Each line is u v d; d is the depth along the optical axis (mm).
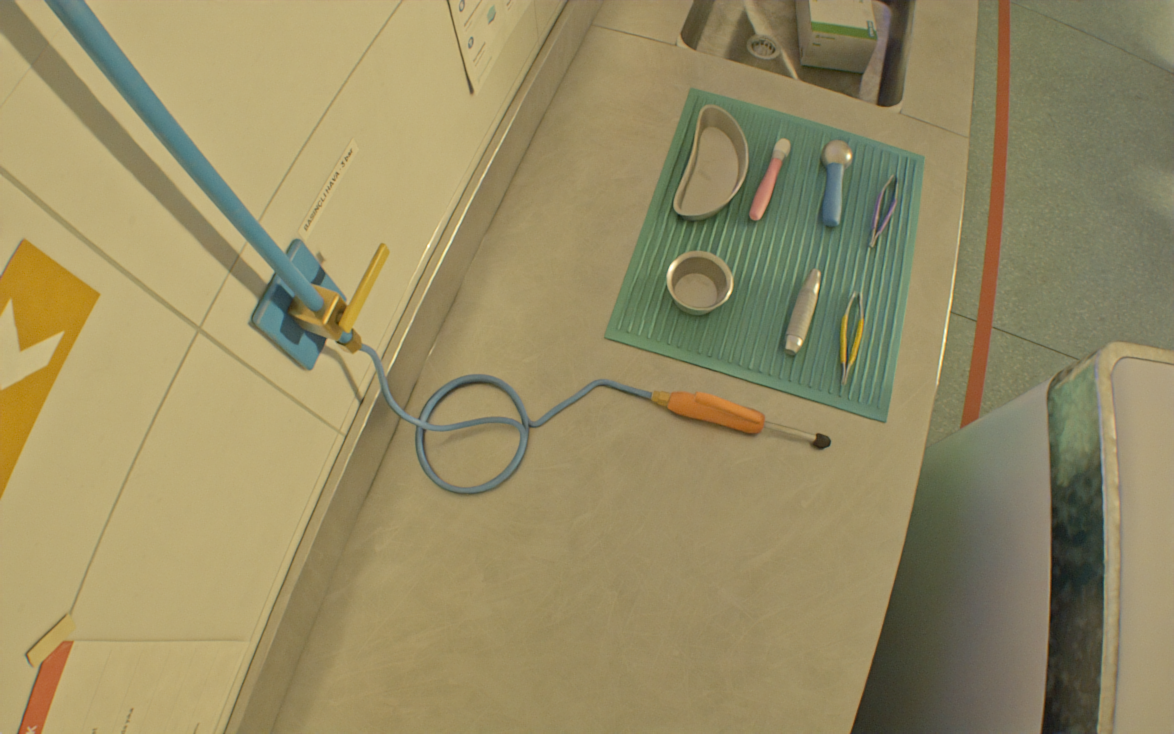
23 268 302
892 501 820
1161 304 1859
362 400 785
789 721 735
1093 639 673
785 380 876
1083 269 1908
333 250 620
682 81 1053
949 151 1000
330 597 801
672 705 748
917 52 1074
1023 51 2228
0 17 240
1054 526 808
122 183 355
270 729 738
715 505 828
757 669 759
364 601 799
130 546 450
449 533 826
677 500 832
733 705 745
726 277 880
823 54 1257
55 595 380
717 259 885
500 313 924
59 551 378
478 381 886
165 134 334
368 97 585
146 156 366
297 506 701
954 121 1021
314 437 696
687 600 790
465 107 790
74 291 342
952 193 973
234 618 627
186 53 366
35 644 367
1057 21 2292
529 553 815
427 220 800
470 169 873
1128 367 763
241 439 564
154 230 394
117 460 417
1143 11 2337
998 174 2032
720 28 1339
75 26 253
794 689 748
